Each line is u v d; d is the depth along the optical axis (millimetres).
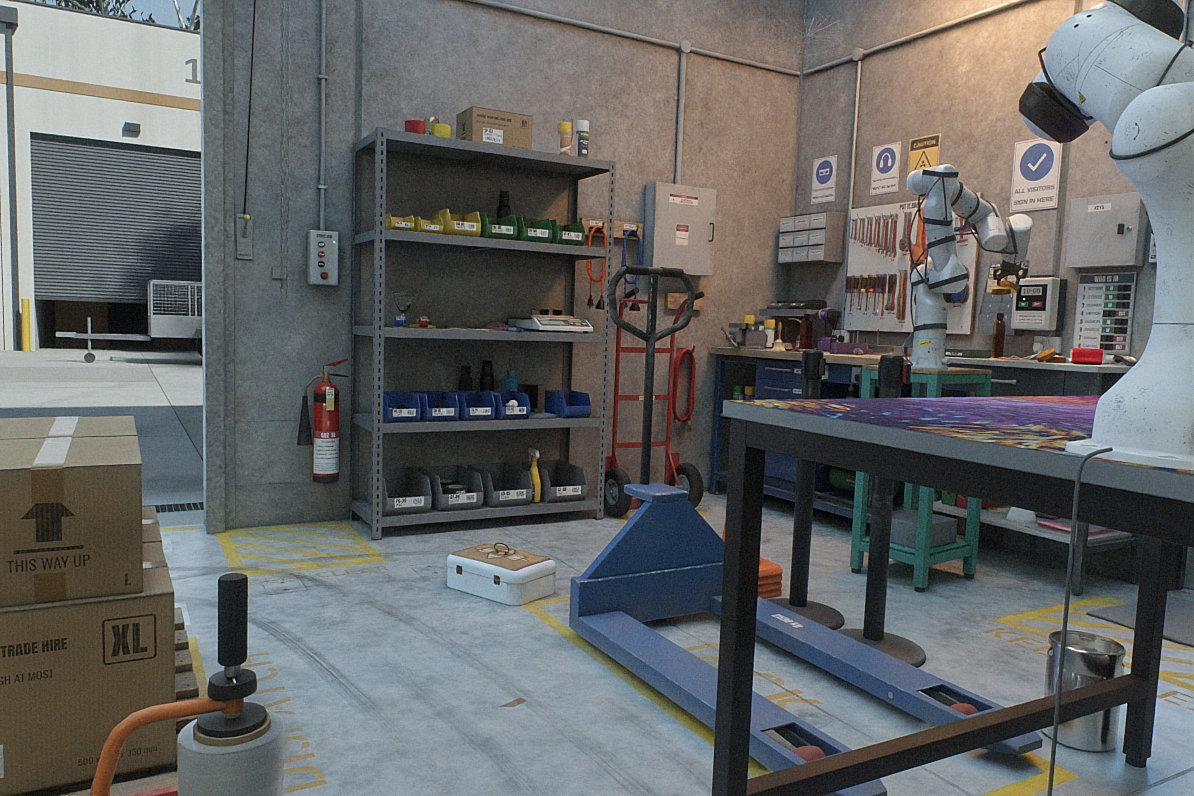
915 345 3547
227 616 944
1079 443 926
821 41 5227
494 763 1974
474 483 4241
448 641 2709
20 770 1561
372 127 4140
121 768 1645
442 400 4231
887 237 4757
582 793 1861
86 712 1605
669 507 2873
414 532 4065
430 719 2179
